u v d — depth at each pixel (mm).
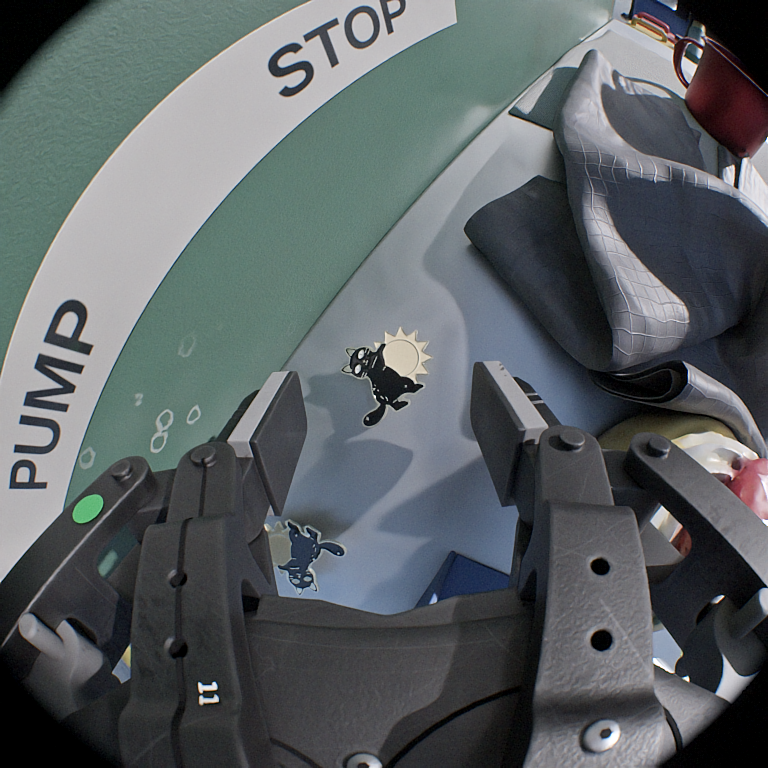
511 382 79
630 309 85
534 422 62
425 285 129
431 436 119
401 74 75
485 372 85
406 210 139
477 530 110
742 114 64
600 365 93
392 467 119
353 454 123
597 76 113
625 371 98
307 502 123
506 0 68
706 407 61
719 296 85
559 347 115
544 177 118
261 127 58
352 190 101
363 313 131
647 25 370
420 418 120
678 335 86
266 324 110
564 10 94
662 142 112
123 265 52
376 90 74
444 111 106
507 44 96
